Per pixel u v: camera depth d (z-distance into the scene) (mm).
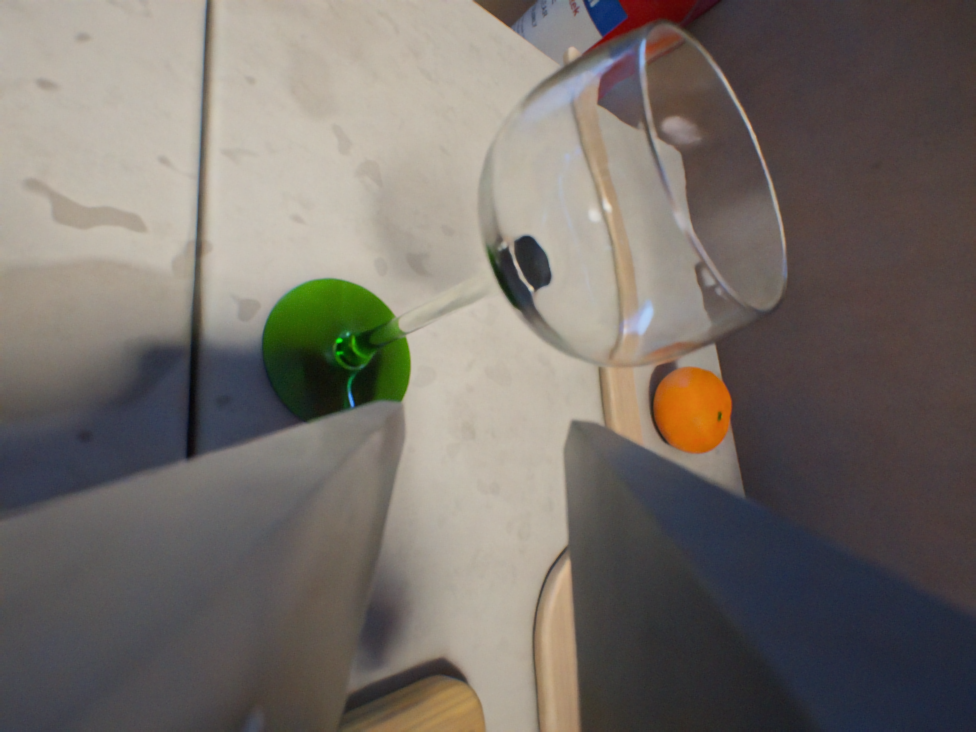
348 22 291
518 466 303
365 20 301
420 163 305
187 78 221
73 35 195
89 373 175
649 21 668
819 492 573
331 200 257
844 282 573
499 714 256
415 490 252
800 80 626
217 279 211
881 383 541
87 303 179
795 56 632
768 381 622
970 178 503
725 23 702
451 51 349
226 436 200
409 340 270
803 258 606
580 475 93
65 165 184
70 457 167
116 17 207
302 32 268
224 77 233
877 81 567
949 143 517
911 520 513
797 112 625
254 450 64
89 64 196
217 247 214
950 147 517
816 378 585
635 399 387
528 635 280
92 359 176
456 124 335
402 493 247
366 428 81
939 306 512
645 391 421
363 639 218
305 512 50
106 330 181
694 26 736
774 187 637
